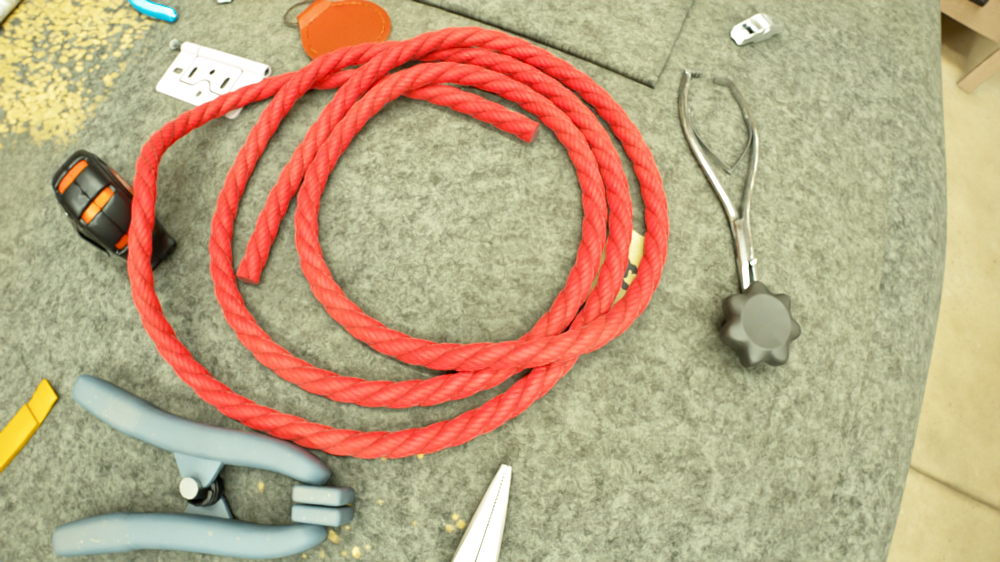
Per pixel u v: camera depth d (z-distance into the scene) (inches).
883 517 7.95
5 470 8.24
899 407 8.58
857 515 7.93
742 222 9.67
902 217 9.96
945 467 36.81
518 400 8.41
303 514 7.34
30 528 7.89
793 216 9.97
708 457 8.48
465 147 10.46
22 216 10.18
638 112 10.75
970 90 50.68
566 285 9.11
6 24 12.52
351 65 10.70
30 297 9.48
